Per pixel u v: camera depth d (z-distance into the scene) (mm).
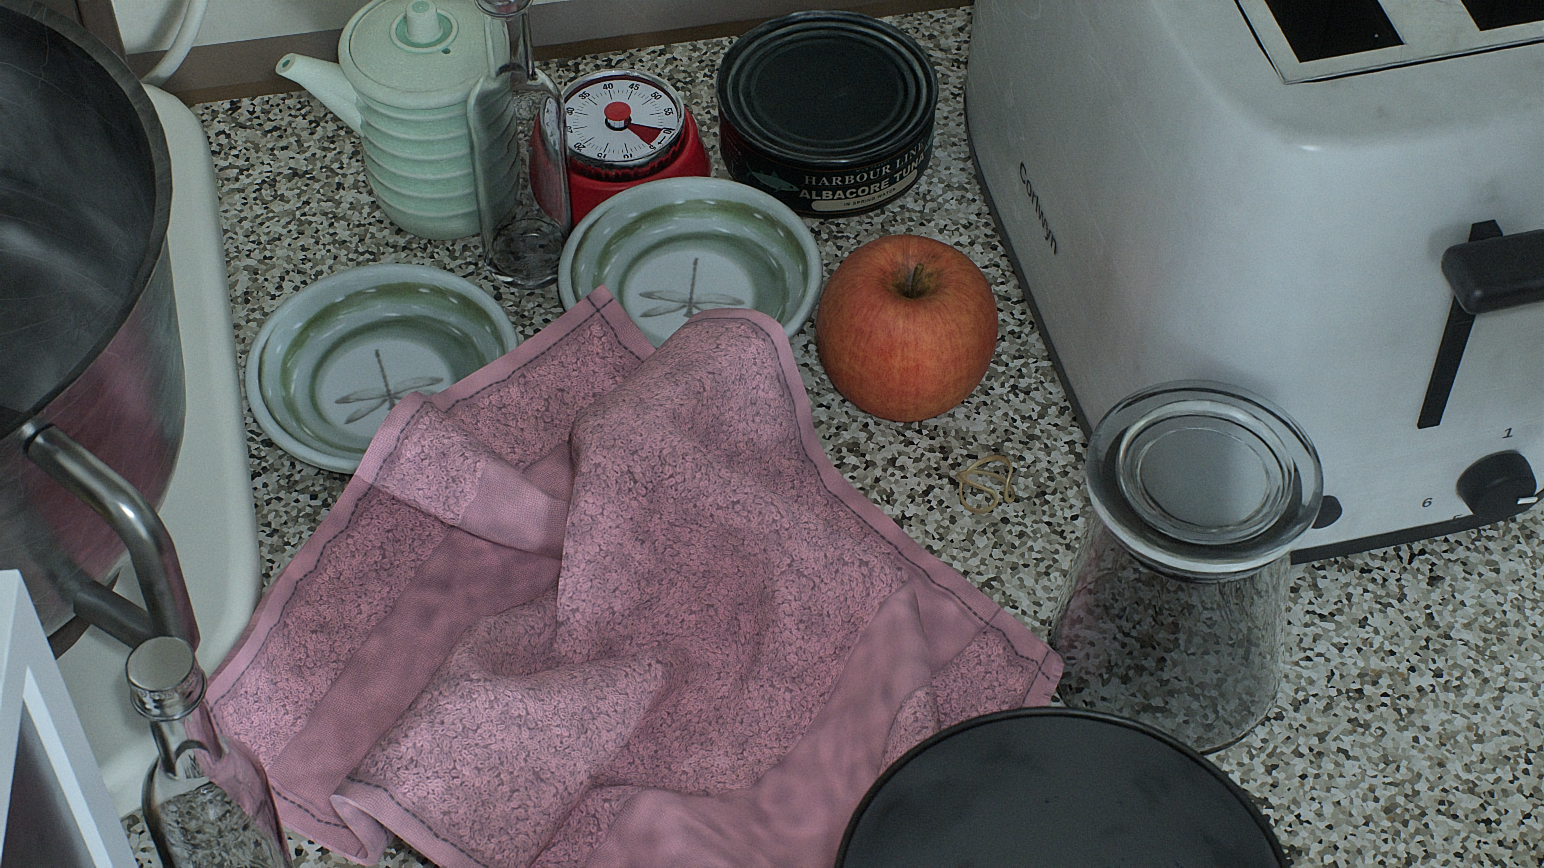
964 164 957
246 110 978
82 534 695
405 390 874
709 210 922
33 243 810
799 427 839
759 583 784
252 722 779
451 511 806
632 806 748
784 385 831
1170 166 734
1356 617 821
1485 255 702
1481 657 811
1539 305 749
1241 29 723
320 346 885
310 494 855
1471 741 790
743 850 746
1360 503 805
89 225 790
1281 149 698
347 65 876
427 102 866
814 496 841
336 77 886
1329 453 781
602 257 909
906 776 559
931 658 805
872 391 848
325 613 814
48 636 768
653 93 944
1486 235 712
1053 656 783
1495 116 700
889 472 860
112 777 747
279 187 950
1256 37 721
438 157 890
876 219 939
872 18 962
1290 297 726
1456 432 788
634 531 783
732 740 785
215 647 775
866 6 1008
